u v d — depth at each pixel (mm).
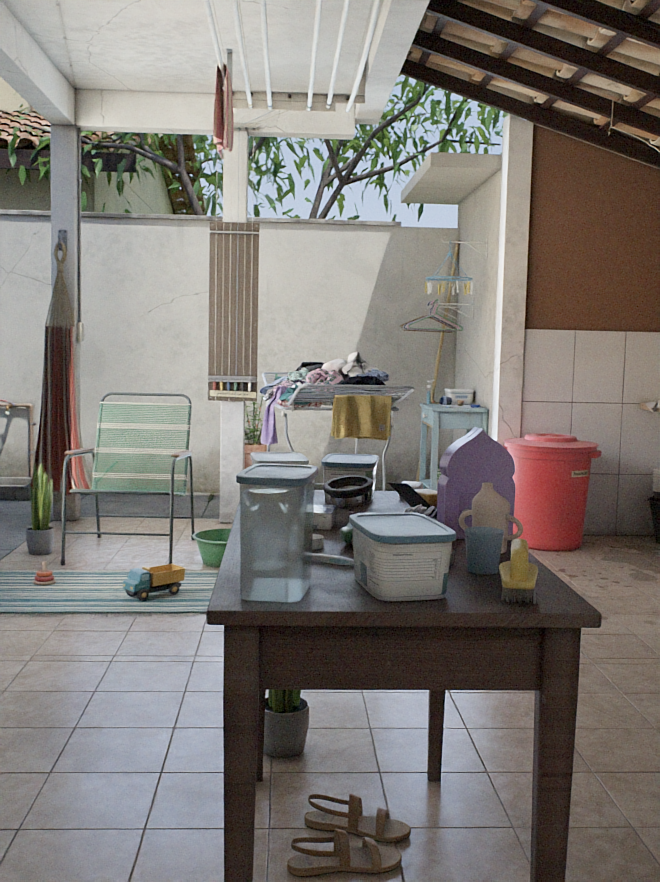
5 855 2110
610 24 4071
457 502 1878
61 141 5811
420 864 2111
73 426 5827
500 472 1888
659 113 5215
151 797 2394
